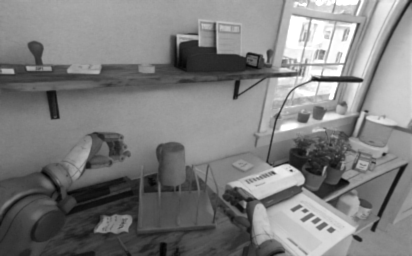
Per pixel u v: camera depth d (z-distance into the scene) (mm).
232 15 982
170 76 707
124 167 977
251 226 559
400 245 1806
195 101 1042
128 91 869
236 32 878
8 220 392
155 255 684
